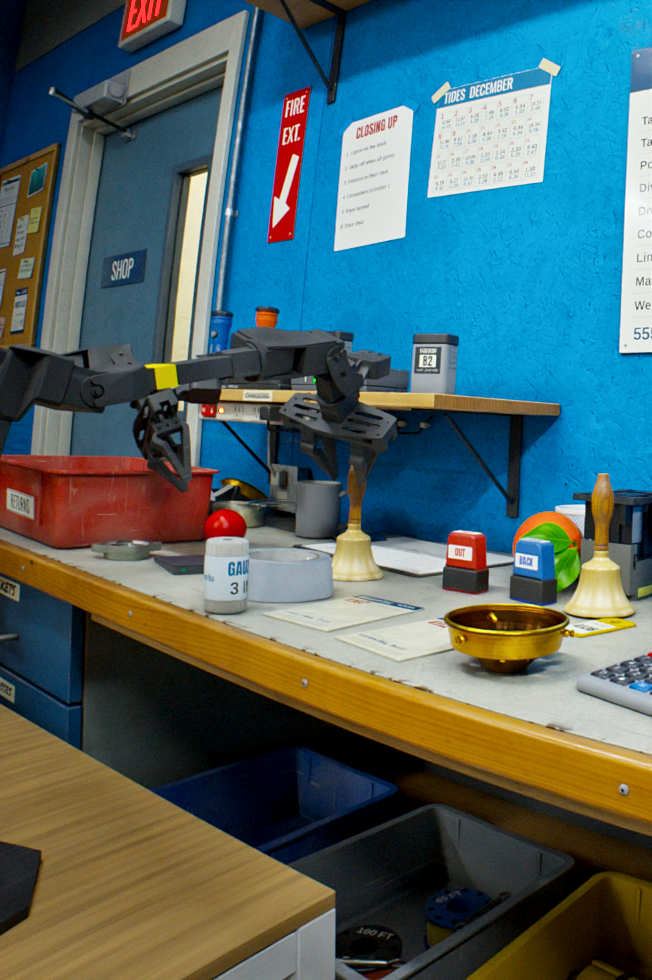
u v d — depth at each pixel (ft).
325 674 2.108
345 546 3.365
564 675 2.189
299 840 3.018
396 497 4.841
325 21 5.802
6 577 3.466
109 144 8.100
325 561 2.945
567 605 2.964
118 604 2.739
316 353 2.904
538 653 2.125
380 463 4.942
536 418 4.358
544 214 4.483
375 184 5.245
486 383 4.564
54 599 3.168
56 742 2.694
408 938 2.837
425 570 3.600
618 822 1.768
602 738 1.728
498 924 2.603
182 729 3.456
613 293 4.193
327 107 5.641
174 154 7.265
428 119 5.062
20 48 9.450
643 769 1.595
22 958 1.603
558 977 2.541
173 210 7.164
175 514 3.867
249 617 2.558
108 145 8.111
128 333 7.356
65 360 1.996
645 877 3.425
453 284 4.779
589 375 4.213
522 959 2.387
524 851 3.076
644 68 4.224
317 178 5.596
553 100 4.546
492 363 4.557
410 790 4.187
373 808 3.373
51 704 3.115
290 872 2.039
